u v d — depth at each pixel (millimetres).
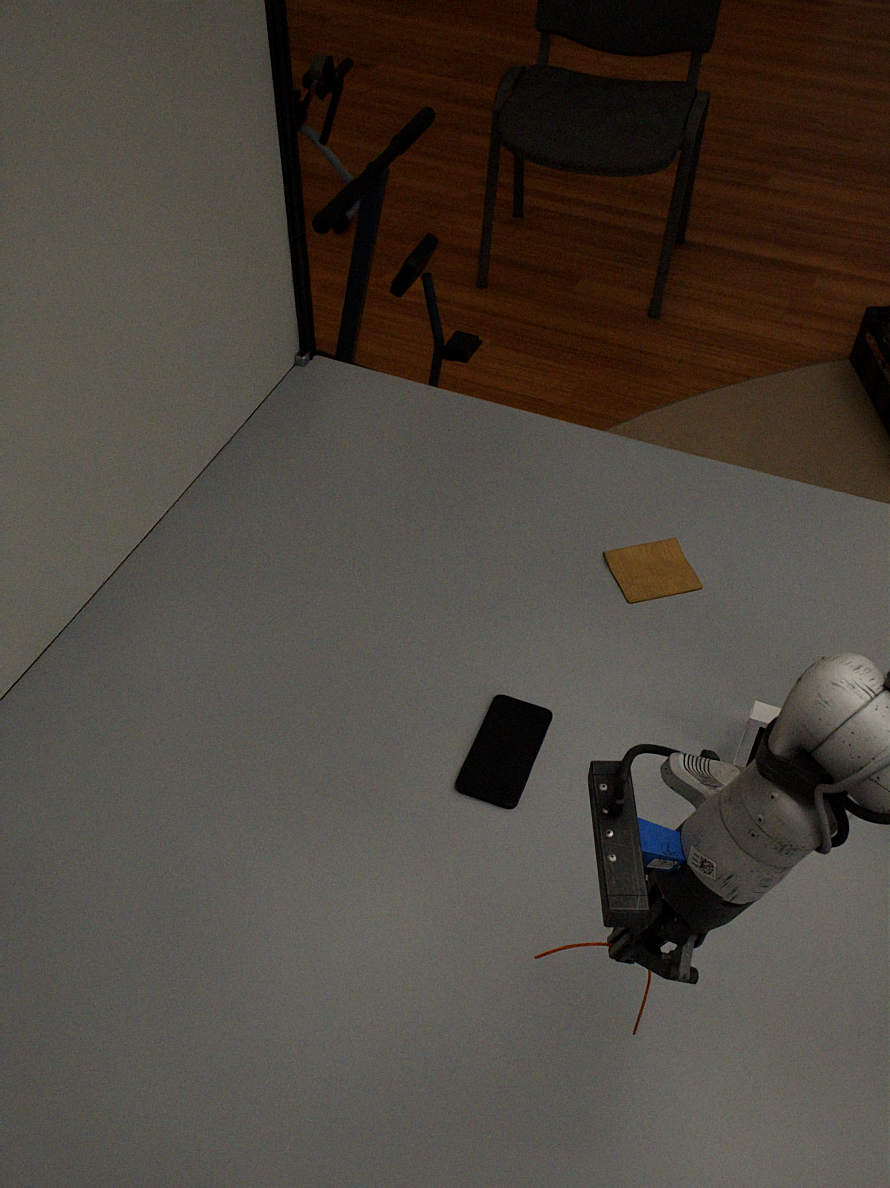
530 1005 1167
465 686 1442
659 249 3521
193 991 1173
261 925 1221
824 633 1512
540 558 1599
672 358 3144
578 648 1488
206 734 1387
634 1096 1110
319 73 3503
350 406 1825
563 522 1650
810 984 1189
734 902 849
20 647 1424
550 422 1805
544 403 3003
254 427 1785
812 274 3431
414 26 4598
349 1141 1080
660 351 3165
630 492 1696
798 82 4290
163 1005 1163
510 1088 1113
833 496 1695
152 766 1355
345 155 3892
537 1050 1137
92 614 1516
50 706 1413
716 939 1219
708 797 877
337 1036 1143
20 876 1258
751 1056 1139
